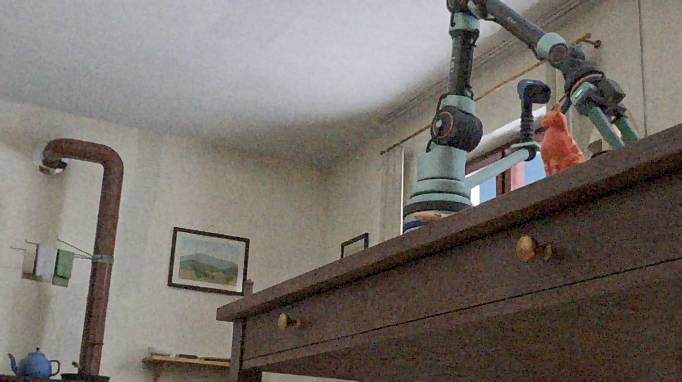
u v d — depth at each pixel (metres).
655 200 0.930
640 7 3.829
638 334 1.223
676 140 0.869
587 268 1.004
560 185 1.013
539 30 1.619
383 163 5.469
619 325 1.163
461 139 1.708
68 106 5.570
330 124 5.651
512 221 1.125
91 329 5.135
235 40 4.602
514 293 1.114
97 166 5.691
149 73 5.046
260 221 6.099
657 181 0.932
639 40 3.785
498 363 1.596
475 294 1.188
